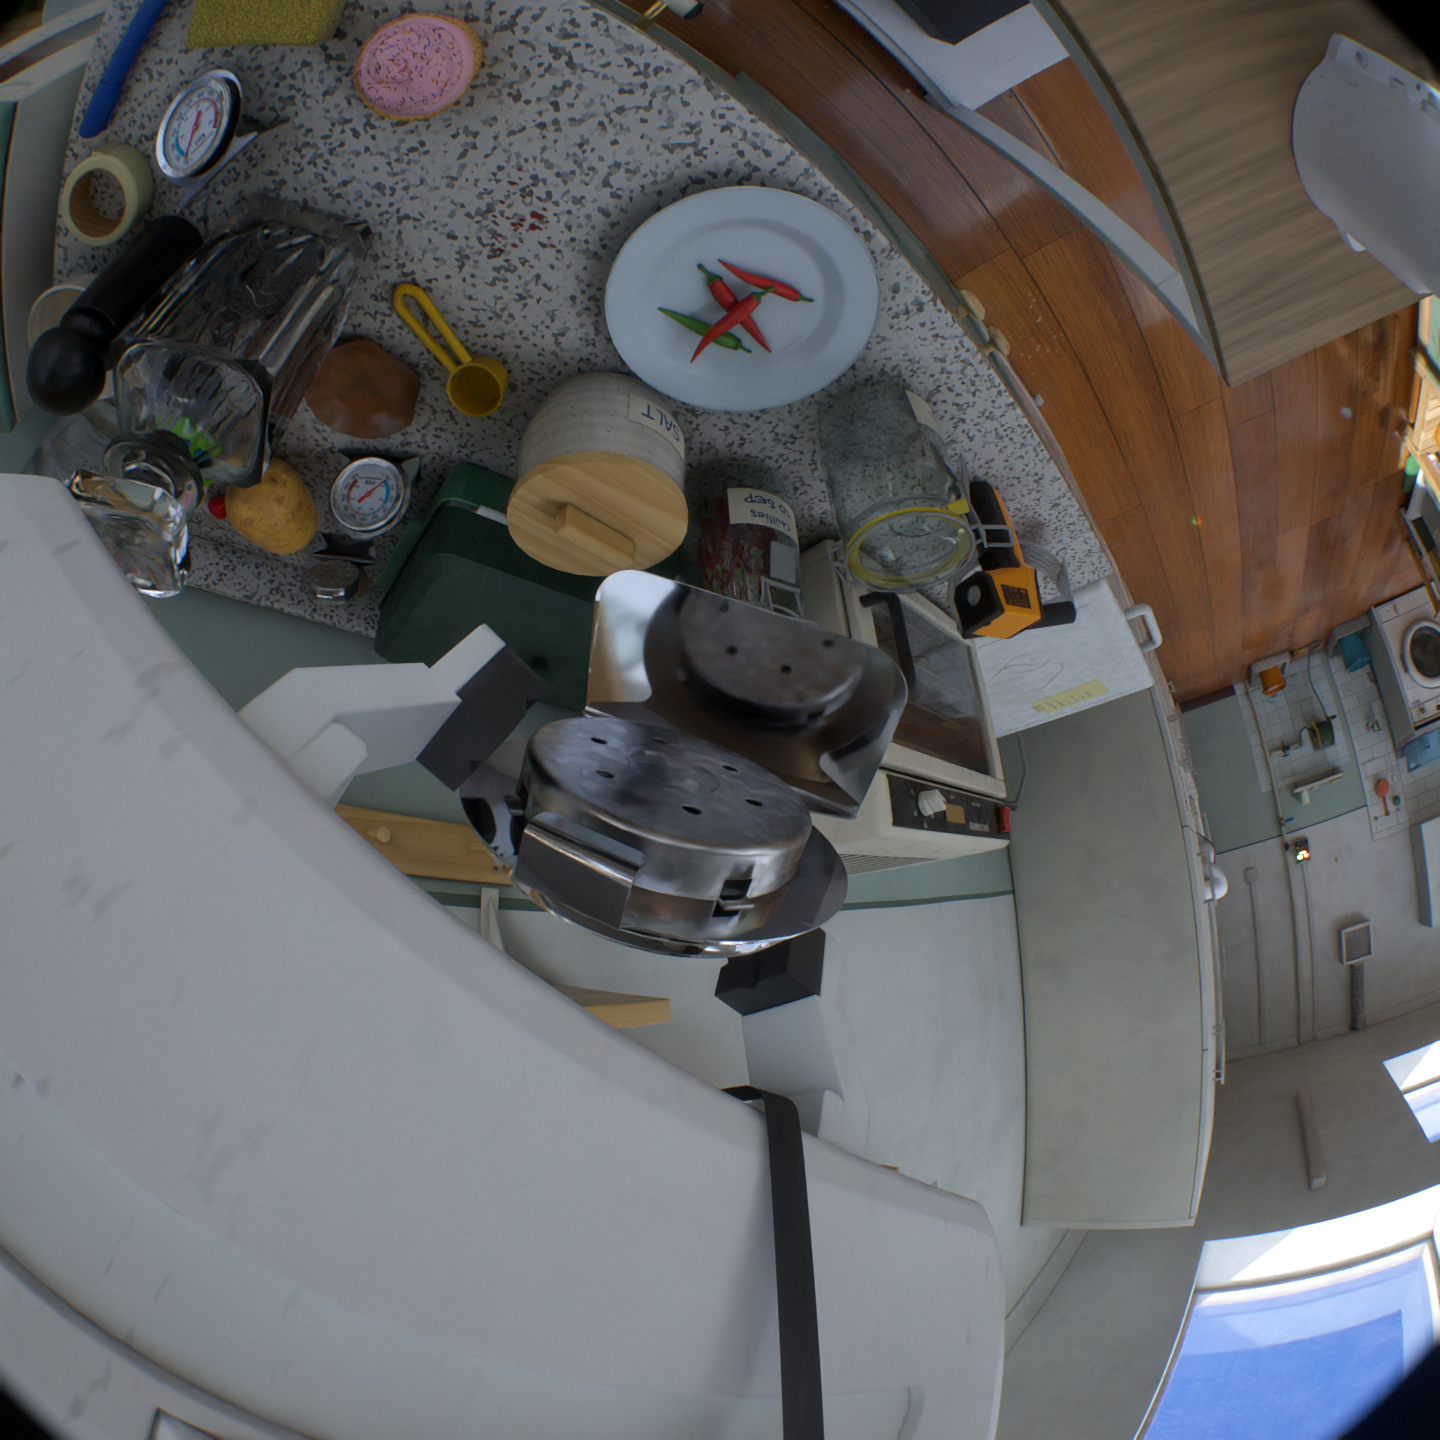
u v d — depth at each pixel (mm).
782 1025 98
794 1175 57
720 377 374
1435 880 1559
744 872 85
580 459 329
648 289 307
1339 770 2503
